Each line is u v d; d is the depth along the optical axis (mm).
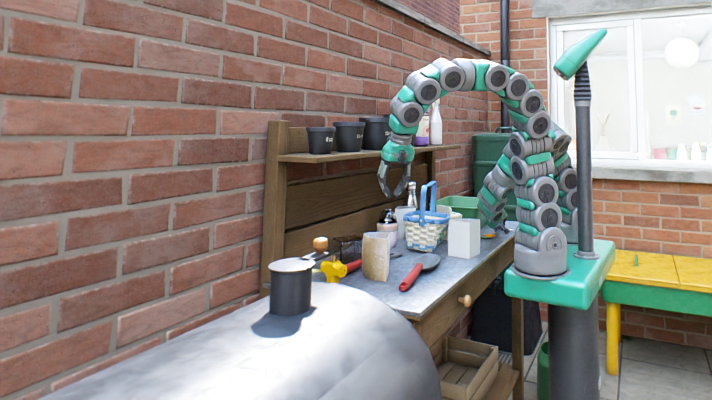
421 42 2356
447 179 2617
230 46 1245
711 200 2747
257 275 1303
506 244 1791
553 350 1512
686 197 2801
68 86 886
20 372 804
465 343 2057
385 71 2009
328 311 675
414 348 683
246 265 1271
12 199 803
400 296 1185
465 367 2033
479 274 1550
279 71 1412
